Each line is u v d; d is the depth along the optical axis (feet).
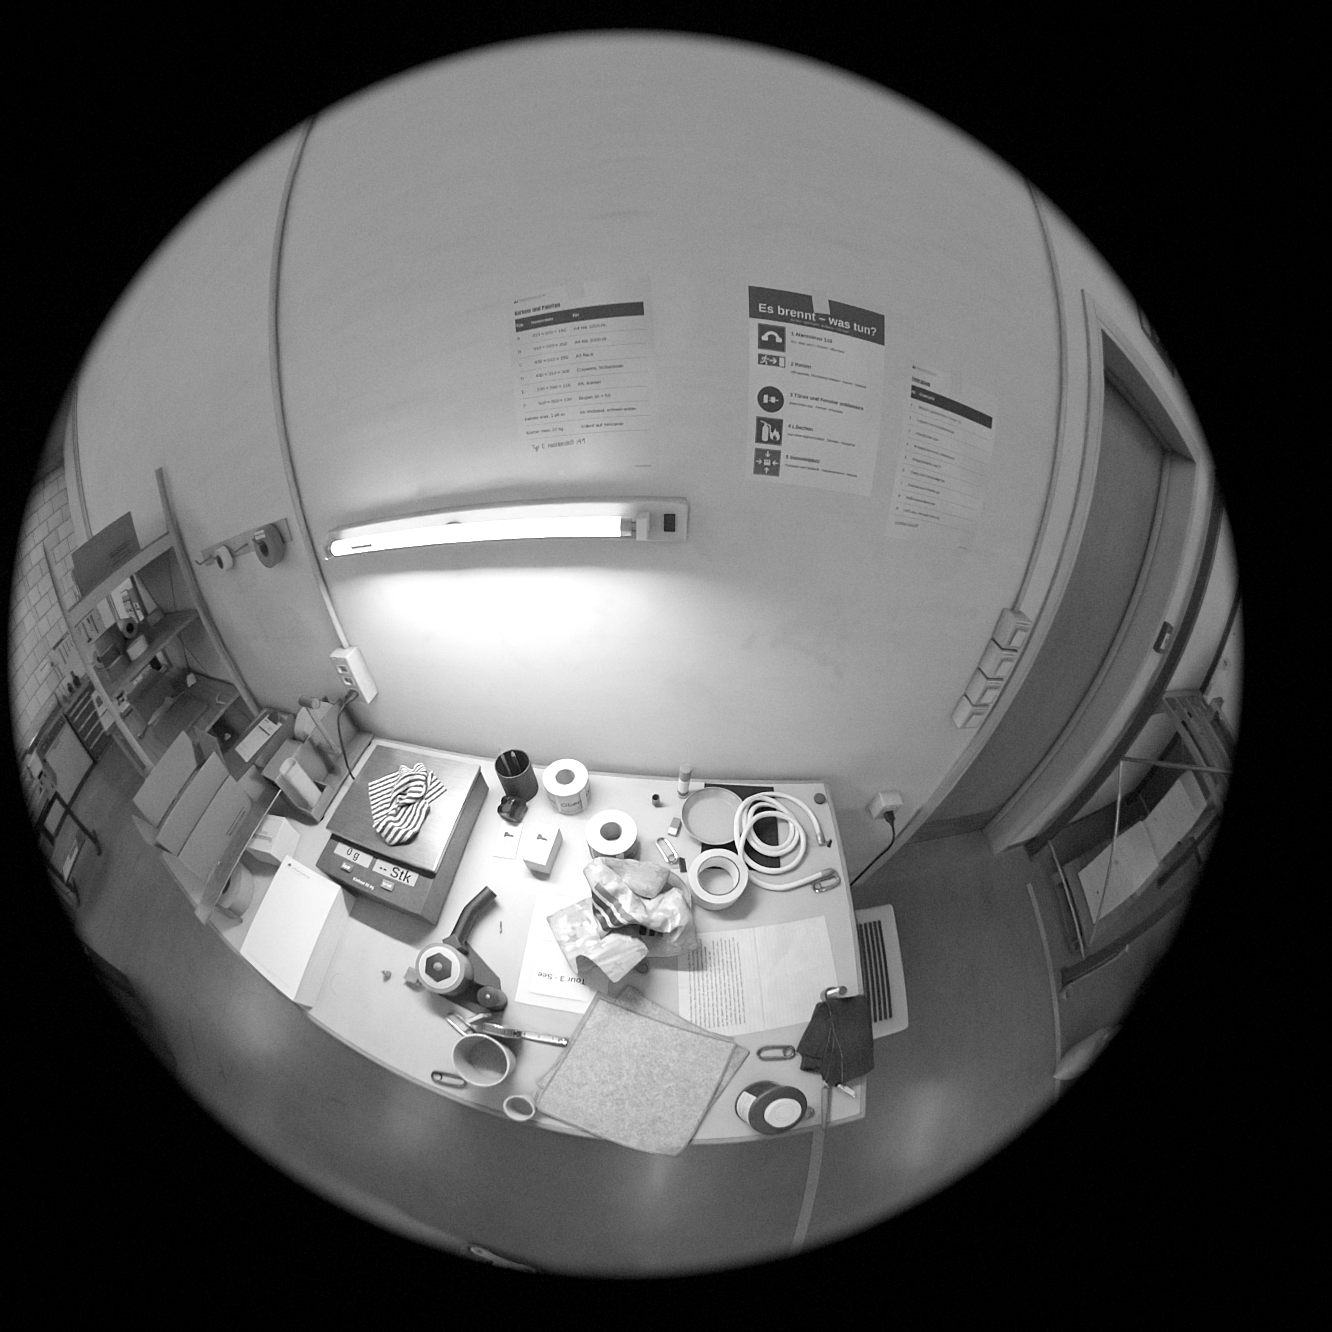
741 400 1.455
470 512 1.801
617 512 1.733
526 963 1.743
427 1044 1.199
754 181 0.717
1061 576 1.435
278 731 2.921
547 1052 1.284
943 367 1.084
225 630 2.916
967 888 3.609
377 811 2.198
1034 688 2.615
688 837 2.475
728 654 2.273
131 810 3.403
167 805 1.512
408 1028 1.256
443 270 1.112
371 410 1.583
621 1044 1.330
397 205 0.774
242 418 1.507
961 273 0.688
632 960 1.597
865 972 2.042
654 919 1.738
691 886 2.025
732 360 1.348
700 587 2.046
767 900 2.030
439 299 1.218
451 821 2.209
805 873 2.145
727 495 1.736
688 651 2.297
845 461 1.522
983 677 1.946
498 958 1.755
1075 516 1.172
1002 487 1.330
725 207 0.854
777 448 1.556
